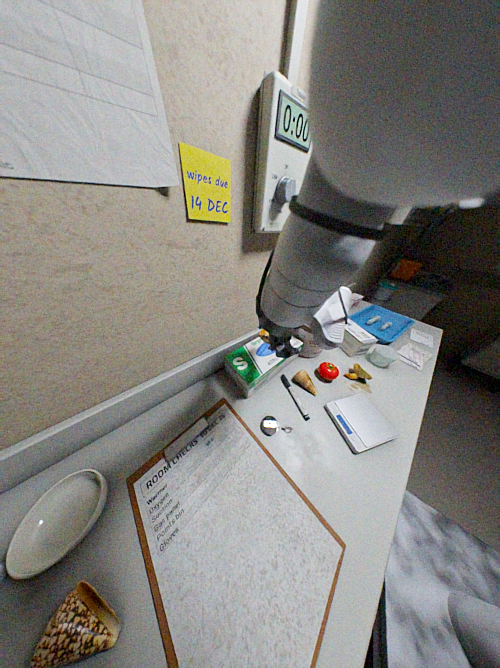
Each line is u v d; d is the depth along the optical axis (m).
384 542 0.229
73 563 0.203
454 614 0.274
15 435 0.229
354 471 0.292
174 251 0.230
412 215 0.745
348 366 0.500
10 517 0.229
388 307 1.364
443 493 0.883
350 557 0.217
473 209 1.366
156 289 0.243
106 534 0.222
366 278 1.088
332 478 0.282
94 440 0.305
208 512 0.240
